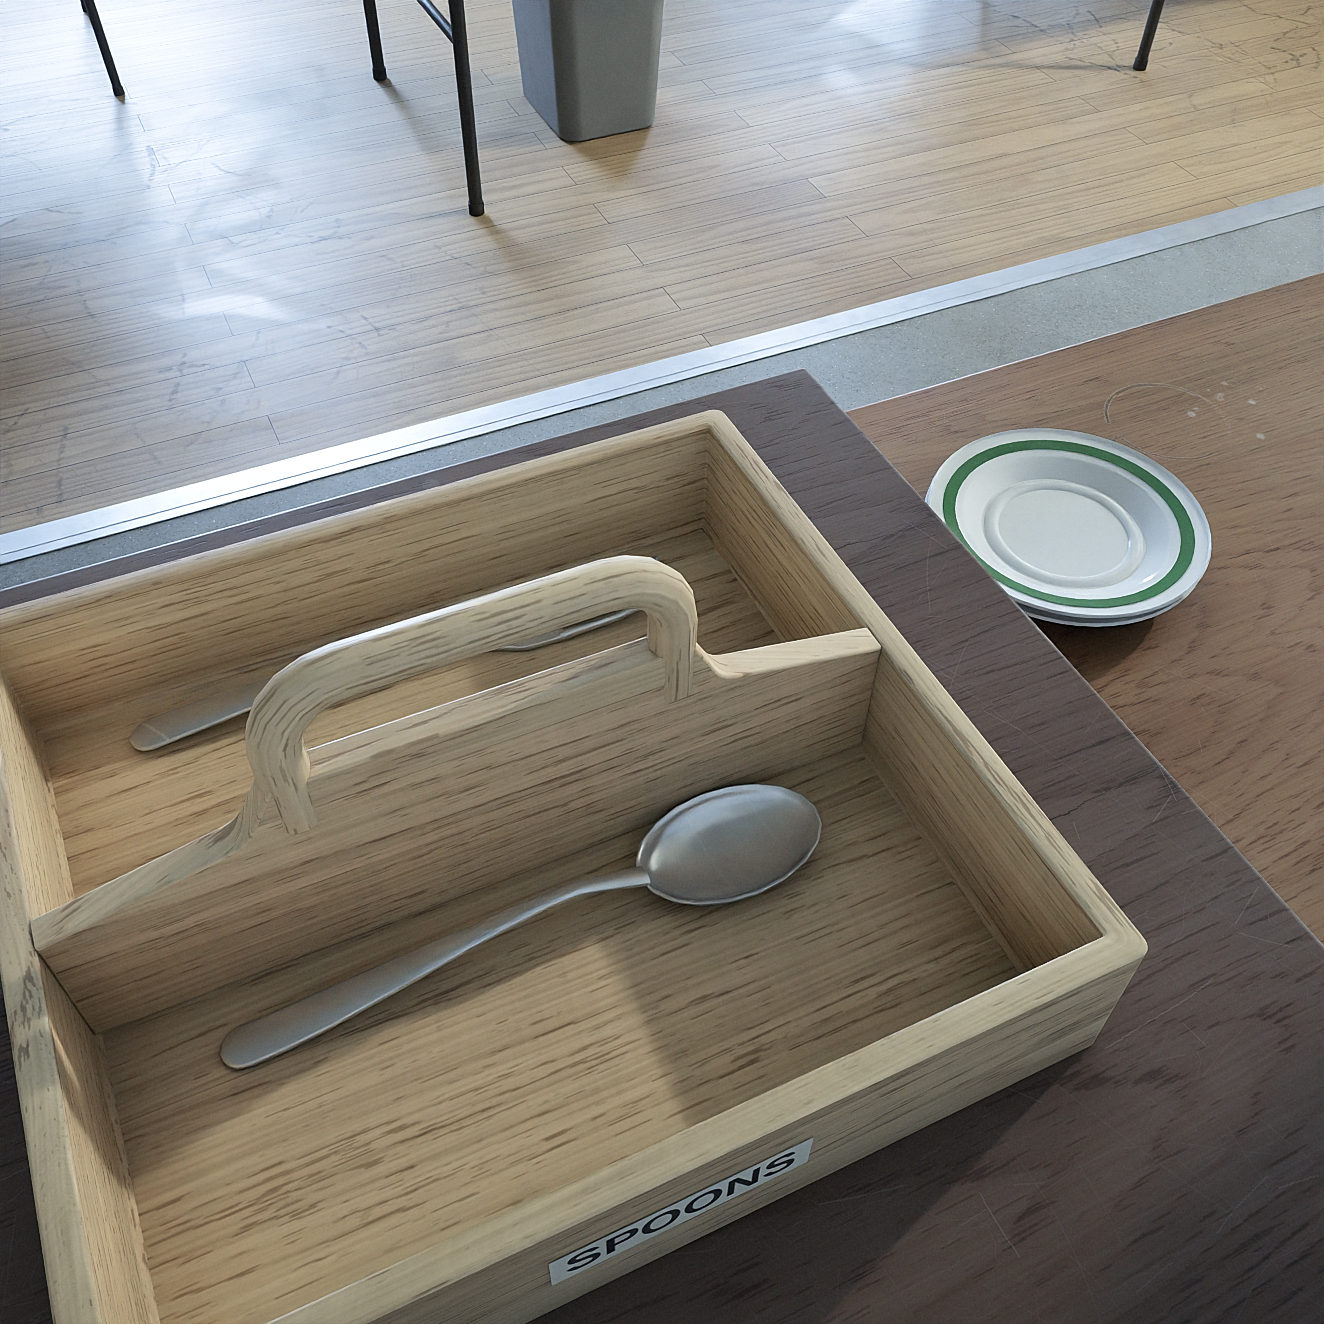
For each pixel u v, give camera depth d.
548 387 2.027
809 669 0.398
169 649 0.441
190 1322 0.320
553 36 2.396
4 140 2.512
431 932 0.393
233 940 0.365
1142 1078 0.373
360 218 2.348
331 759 0.337
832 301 2.200
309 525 0.439
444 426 1.954
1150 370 0.803
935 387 0.787
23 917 0.338
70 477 1.865
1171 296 2.230
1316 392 0.791
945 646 0.483
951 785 0.394
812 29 2.919
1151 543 0.679
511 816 0.383
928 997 0.382
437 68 2.754
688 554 0.504
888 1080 0.317
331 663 0.311
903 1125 0.350
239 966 0.375
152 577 0.421
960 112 2.667
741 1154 0.307
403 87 2.693
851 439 0.562
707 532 0.512
